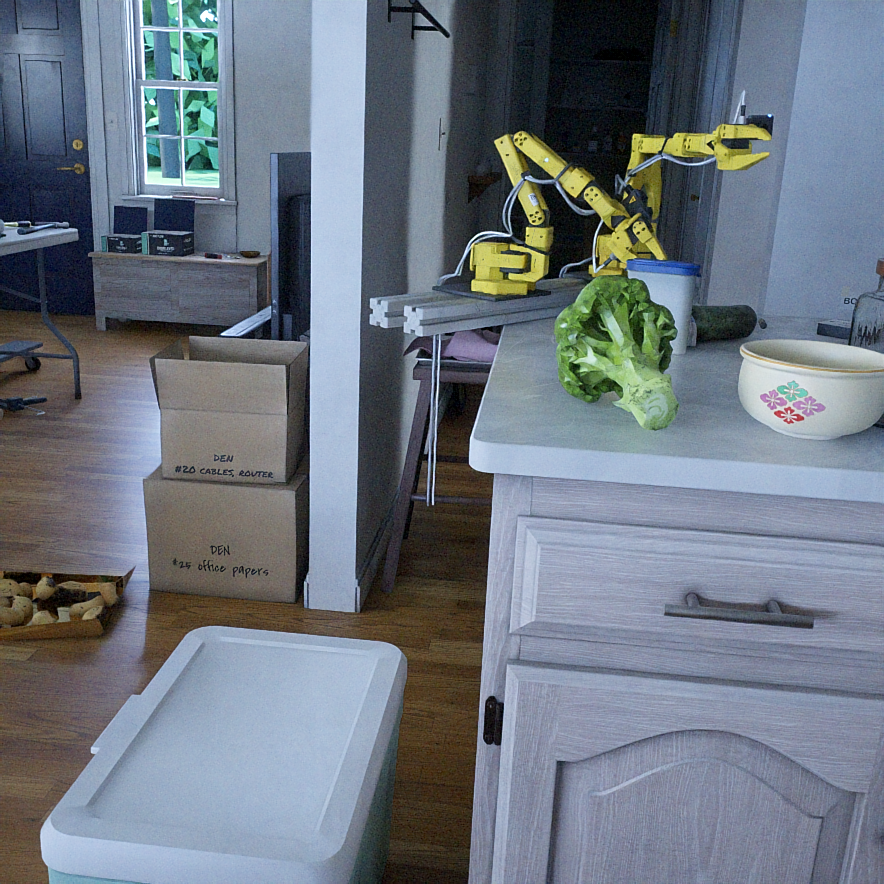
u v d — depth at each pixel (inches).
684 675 39.58
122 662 89.35
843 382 36.95
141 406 171.04
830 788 39.78
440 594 105.56
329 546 98.88
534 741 40.27
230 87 227.92
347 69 85.65
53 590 98.97
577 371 41.41
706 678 39.37
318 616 99.52
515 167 58.90
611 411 41.90
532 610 38.71
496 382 46.03
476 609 102.55
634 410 38.94
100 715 81.19
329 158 87.98
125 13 226.53
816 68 124.32
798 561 37.01
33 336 222.57
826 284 131.66
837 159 127.08
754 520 37.41
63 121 235.39
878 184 127.38
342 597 100.35
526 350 53.45
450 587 107.32
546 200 330.74
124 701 83.32
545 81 306.82
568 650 39.85
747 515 37.39
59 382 184.32
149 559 102.37
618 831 41.08
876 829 39.66
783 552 37.10
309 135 229.70
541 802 41.06
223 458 98.74
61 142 236.87
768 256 133.27
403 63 105.59
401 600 103.78
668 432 39.18
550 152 58.46
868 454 37.48
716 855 40.88
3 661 88.61
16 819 68.68
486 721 41.00
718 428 40.07
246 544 100.44
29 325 234.31
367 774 51.01
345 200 88.88
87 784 49.00
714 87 193.32
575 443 37.17
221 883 44.74
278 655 62.28
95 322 241.41
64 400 172.56
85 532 117.34
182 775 50.32
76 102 233.58
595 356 40.50
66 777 73.32
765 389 38.27
